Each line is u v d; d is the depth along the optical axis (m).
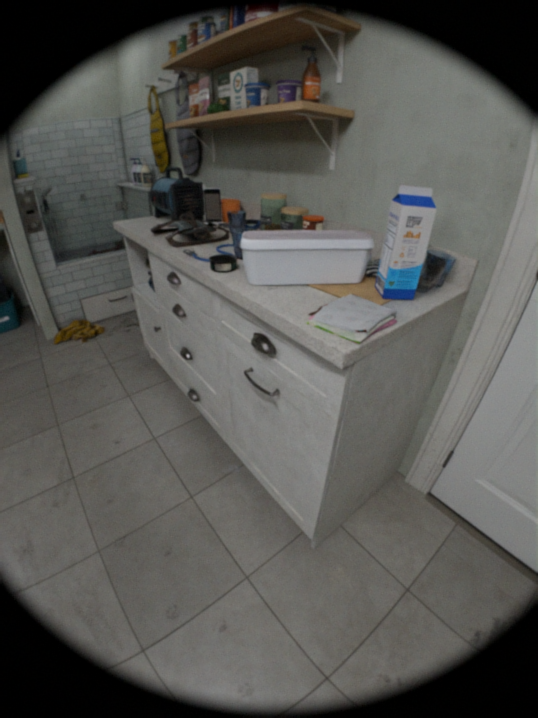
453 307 0.874
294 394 0.807
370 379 0.713
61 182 2.492
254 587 1.002
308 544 1.132
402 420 1.057
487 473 1.060
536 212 0.681
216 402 1.307
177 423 1.620
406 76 0.791
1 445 1.420
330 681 0.768
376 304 0.731
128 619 0.885
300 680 0.772
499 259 0.789
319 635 0.881
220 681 0.761
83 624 0.846
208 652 0.829
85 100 2.282
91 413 1.651
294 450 0.931
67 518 1.154
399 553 1.101
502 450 0.989
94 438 1.509
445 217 0.881
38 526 1.109
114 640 0.823
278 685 0.759
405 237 0.697
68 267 2.185
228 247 1.158
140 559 1.054
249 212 1.570
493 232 0.793
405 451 1.328
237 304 0.829
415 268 0.739
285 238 0.809
